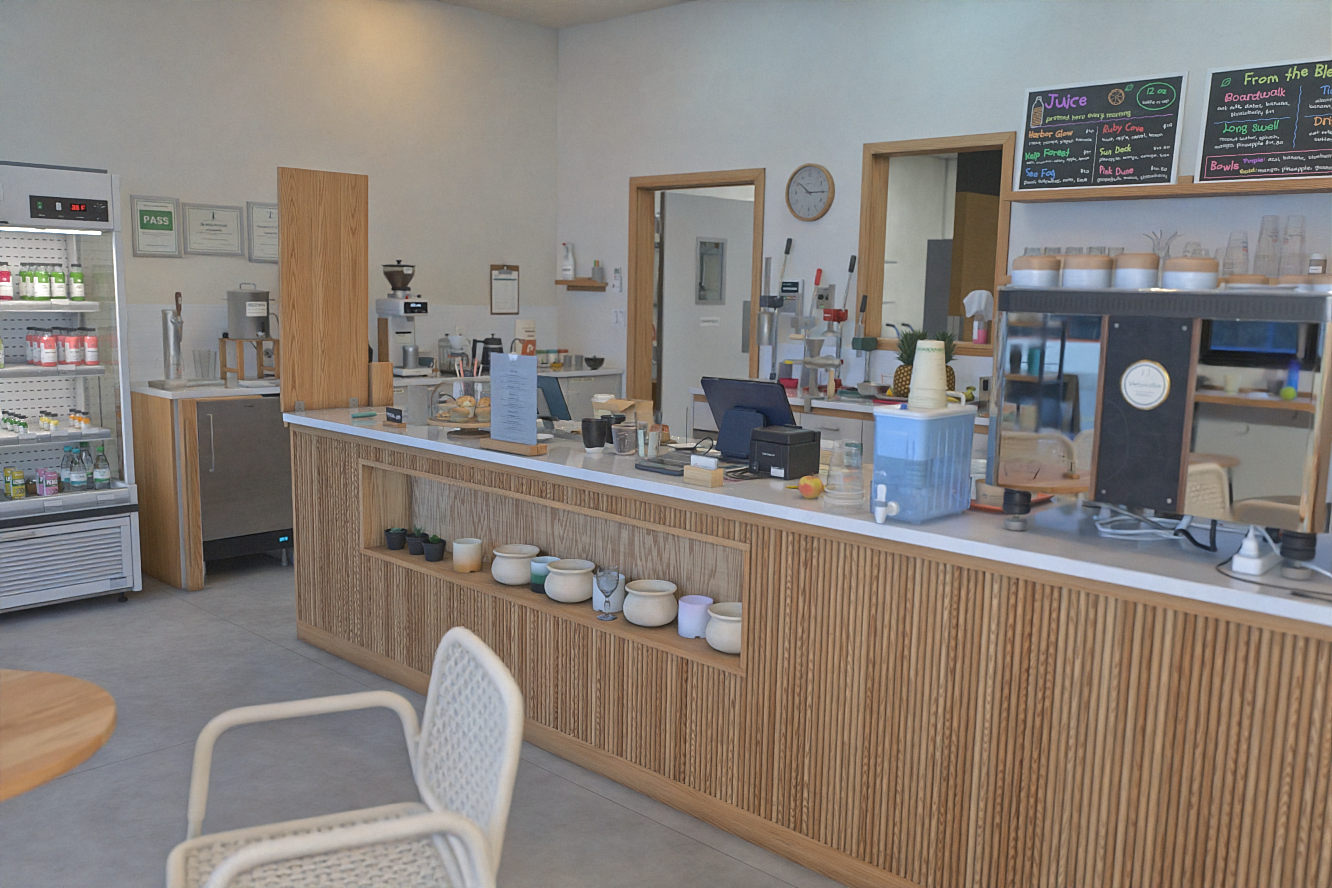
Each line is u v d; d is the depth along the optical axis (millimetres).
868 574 2614
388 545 4115
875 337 5793
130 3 5362
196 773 2009
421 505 4198
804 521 2688
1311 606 1952
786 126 6109
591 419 3573
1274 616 2019
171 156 5584
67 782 3211
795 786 2828
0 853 2810
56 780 3222
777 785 2869
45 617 4743
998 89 5262
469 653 2038
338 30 6155
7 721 1758
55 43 5148
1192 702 2135
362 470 4078
